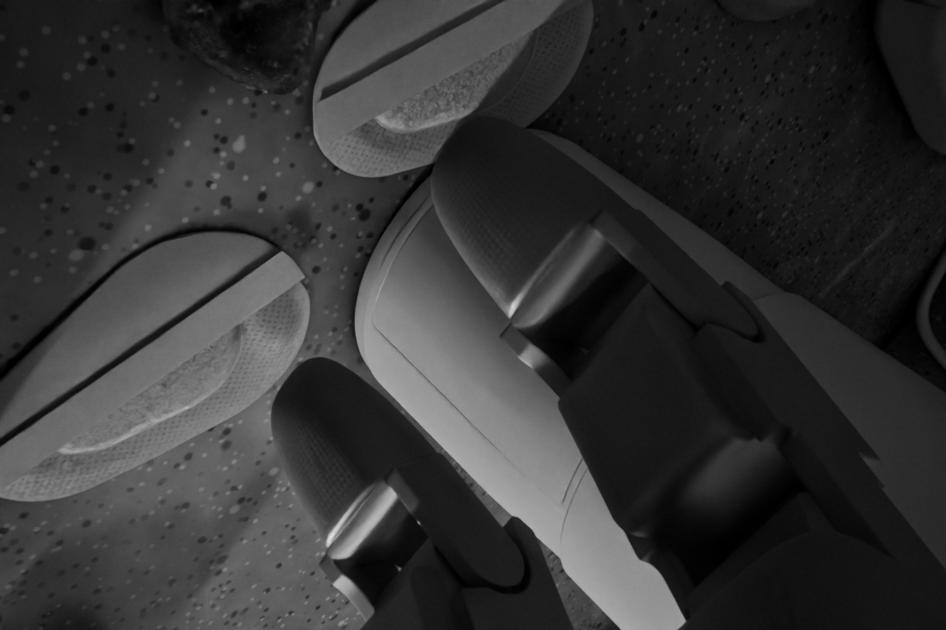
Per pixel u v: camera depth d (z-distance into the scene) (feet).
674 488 0.367
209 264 0.670
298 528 0.912
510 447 0.660
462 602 0.470
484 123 0.492
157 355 0.682
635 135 0.901
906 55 1.022
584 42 0.788
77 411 0.666
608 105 0.853
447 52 0.693
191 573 0.852
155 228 0.638
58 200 0.587
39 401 0.646
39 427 0.654
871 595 0.273
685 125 0.941
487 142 0.480
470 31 0.695
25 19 0.521
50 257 0.604
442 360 0.703
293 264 0.713
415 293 0.725
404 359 0.740
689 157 0.975
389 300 0.745
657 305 0.421
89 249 0.617
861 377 0.570
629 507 0.376
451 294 0.701
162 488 0.773
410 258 0.734
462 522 0.514
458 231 0.485
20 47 0.527
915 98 1.112
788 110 1.042
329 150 0.687
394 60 0.671
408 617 0.470
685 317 0.418
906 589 0.283
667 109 0.909
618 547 0.593
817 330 0.605
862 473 0.365
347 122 0.673
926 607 0.281
